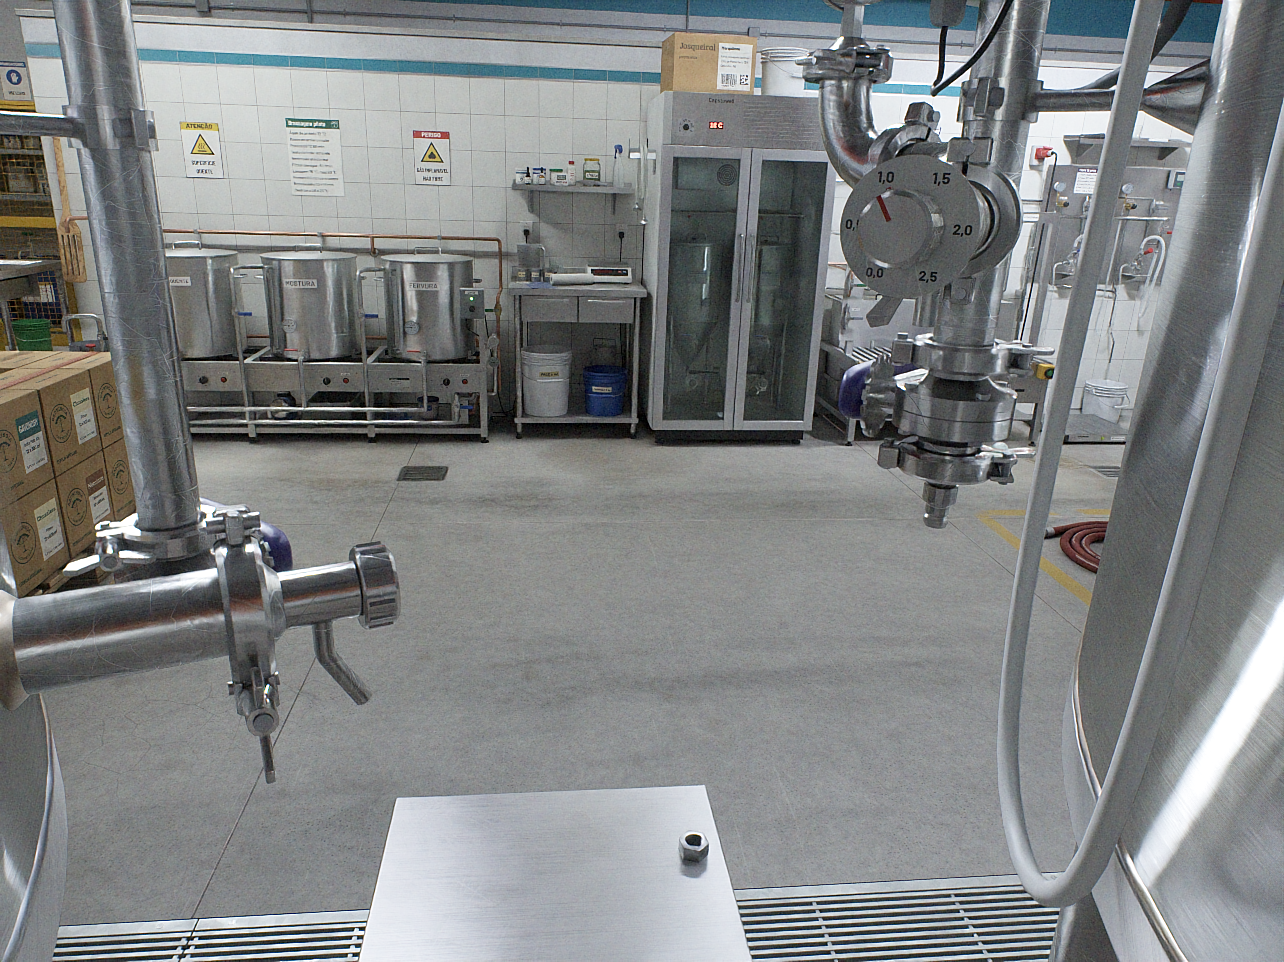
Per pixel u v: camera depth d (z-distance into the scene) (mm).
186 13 7343
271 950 1728
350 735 2388
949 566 3593
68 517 3045
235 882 1883
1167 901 331
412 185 5218
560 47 5057
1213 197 355
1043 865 2005
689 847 969
